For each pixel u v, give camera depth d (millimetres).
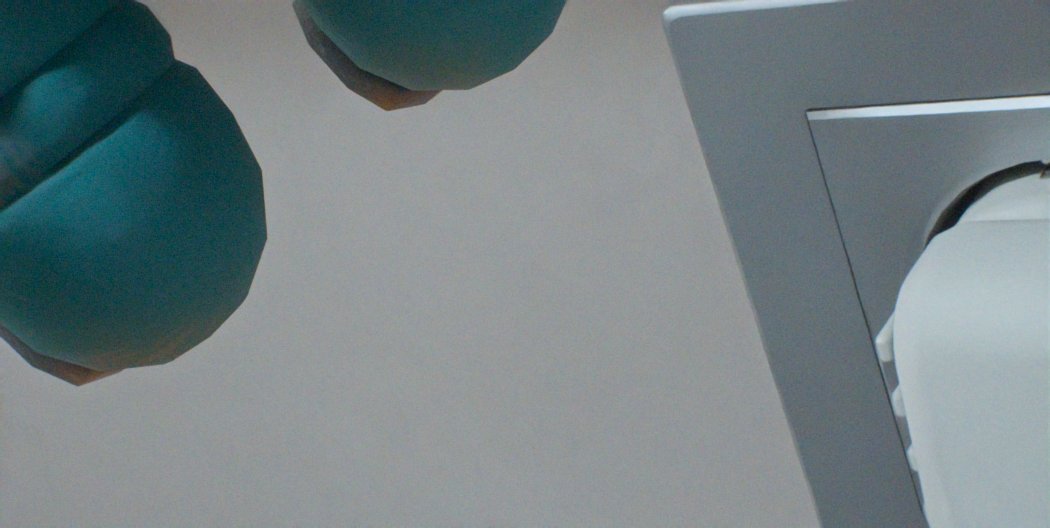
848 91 271
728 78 277
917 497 297
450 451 369
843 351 291
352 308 362
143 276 103
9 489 429
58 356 107
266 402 383
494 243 342
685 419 342
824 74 271
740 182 285
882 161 272
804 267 287
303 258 362
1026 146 262
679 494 350
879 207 276
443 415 365
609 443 352
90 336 105
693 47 278
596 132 322
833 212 280
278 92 346
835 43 268
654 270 330
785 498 341
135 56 104
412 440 371
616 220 328
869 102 270
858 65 268
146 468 407
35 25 101
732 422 338
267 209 360
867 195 276
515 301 346
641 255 330
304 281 364
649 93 314
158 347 106
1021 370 248
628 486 354
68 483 419
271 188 357
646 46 311
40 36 101
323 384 374
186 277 104
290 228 360
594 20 312
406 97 117
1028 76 259
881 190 274
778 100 276
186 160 104
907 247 277
